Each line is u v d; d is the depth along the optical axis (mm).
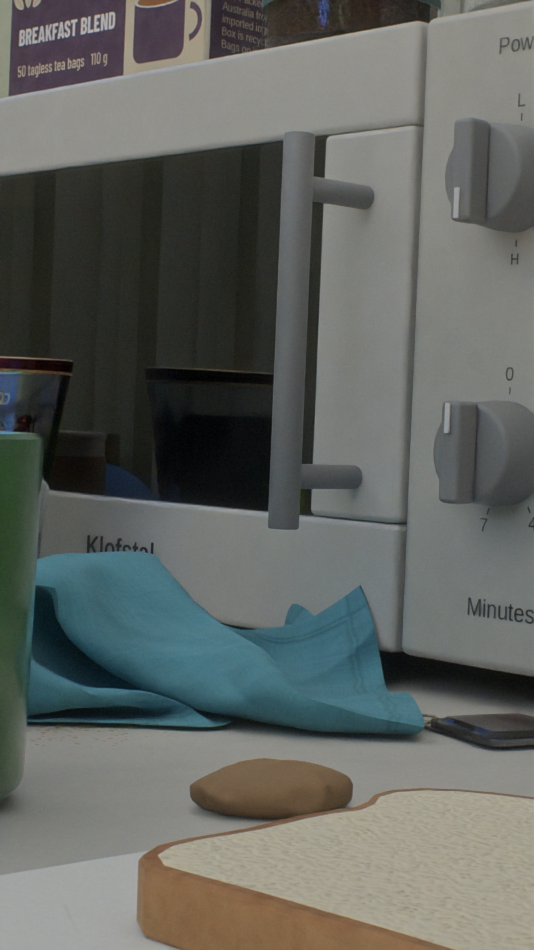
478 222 622
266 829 345
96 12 867
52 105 854
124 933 316
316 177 675
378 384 691
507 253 644
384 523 690
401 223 683
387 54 690
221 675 585
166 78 791
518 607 637
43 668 578
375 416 692
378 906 293
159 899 311
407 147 682
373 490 692
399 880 310
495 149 621
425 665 758
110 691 579
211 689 583
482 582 650
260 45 837
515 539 639
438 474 638
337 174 710
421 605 672
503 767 537
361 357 698
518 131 622
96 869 359
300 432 670
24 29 907
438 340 668
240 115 753
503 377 644
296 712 570
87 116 833
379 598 688
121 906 333
